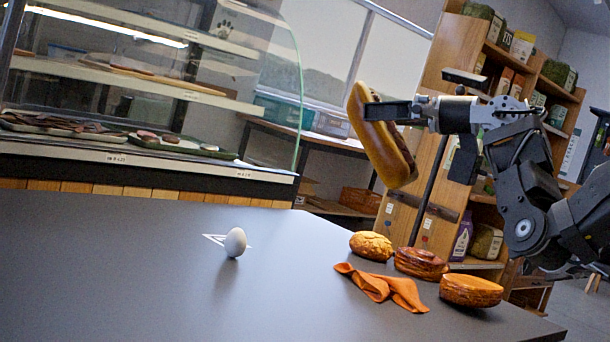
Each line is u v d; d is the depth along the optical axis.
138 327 0.819
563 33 9.009
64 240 1.037
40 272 0.873
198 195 1.861
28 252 0.928
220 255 1.253
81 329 0.754
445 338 1.201
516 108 0.892
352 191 6.186
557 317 5.416
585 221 0.751
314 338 0.991
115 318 0.820
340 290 1.286
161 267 1.073
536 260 0.807
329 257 1.519
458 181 0.927
